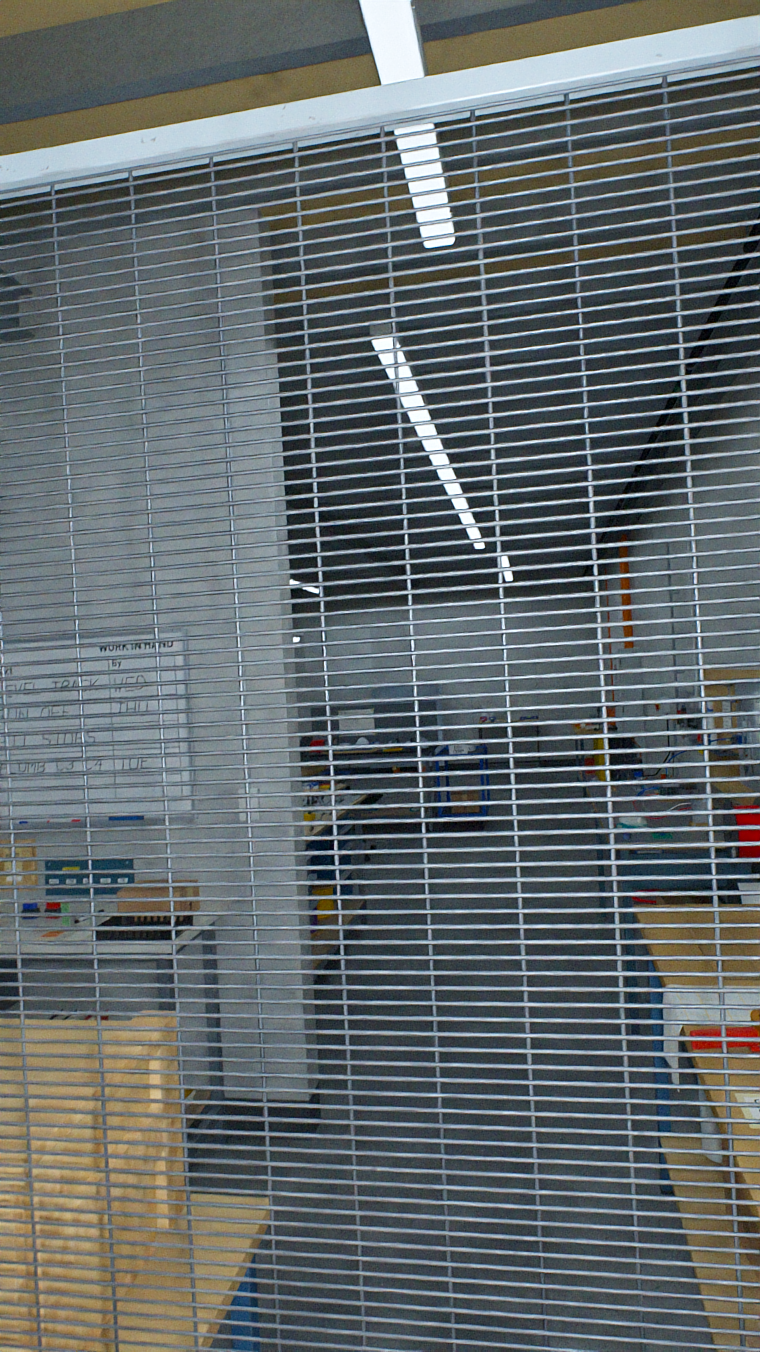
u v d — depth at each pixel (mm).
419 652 720
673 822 4340
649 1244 688
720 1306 1992
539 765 14042
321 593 740
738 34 664
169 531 3290
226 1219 753
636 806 4888
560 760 14518
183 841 759
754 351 672
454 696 714
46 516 3384
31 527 3396
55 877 3360
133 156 756
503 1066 708
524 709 705
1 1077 1310
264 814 3223
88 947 2807
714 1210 2340
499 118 707
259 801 3219
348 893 6413
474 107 711
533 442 703
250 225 3228
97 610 3345
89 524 3351
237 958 750
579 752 696
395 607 724
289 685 3263
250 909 3234
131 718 3294
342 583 733
